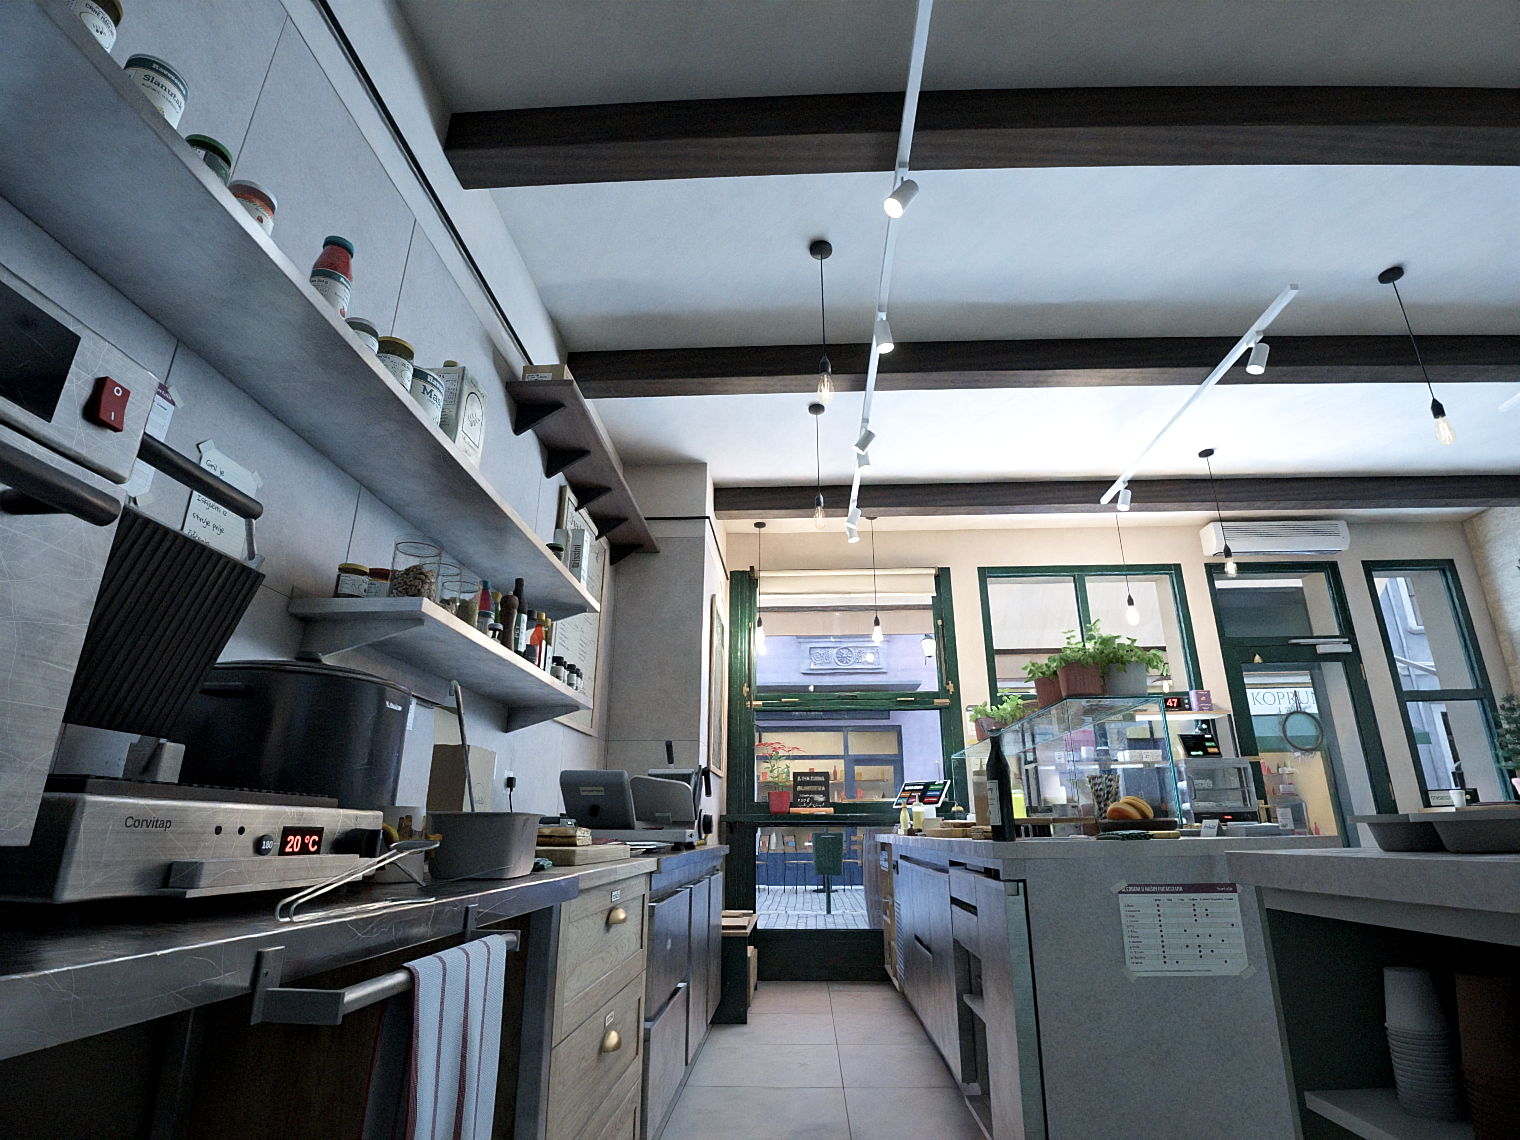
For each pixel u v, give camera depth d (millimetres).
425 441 1657
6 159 925
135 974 426
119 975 415
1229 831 2087
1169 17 2073
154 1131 1156
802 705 5376
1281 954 927
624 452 4561
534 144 2298
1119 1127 1677
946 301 3256
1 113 862
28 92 838
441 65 2212
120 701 832
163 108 946
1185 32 2113
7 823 463
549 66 2223
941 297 3231
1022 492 4925
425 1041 630
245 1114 1217
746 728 5333
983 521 5596
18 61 802
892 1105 2591
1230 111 2227
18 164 934
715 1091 2744
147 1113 1182
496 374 2738
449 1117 674
